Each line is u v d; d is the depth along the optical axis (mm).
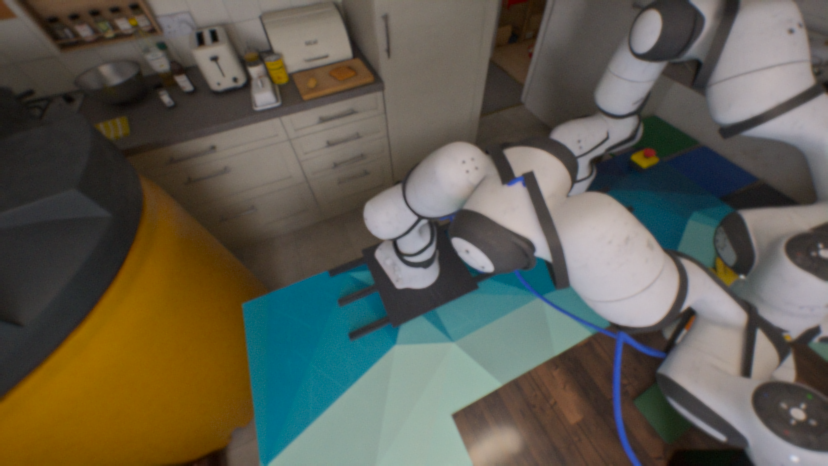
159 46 1254
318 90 1355
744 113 466
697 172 1592
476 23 1441
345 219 2087
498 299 952
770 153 1528
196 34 1376
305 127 1468
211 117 1292
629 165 1289
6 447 621
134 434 867
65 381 663
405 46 1382
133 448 897
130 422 834
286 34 1432
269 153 1485
